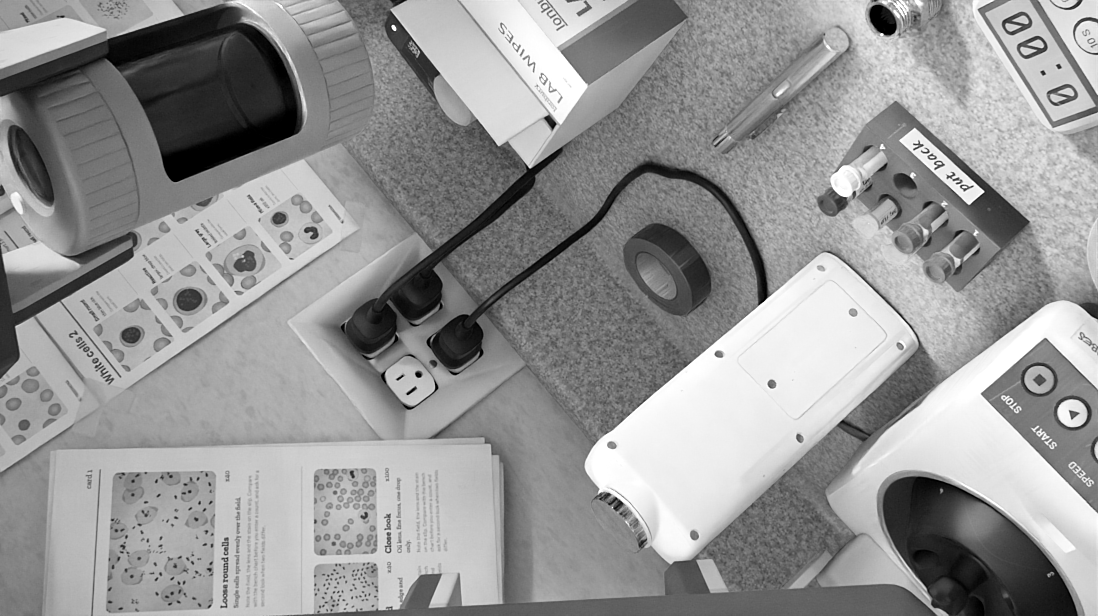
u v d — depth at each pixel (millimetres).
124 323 867
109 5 947
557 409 920
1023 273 618
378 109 946
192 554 807
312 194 932
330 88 444
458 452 870
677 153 794
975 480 604
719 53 702
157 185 407
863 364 695
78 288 414
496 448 899
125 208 402
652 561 896
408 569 835
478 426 901
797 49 650
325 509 836
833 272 719
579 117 744
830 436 852
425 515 850
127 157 394
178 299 881
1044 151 563
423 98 958
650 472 648
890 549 706
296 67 434
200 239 900
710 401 671
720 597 167
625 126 823
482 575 845
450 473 864
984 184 601
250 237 909
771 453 664
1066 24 494
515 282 843
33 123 384
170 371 864
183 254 893
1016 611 619
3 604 790
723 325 876
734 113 724
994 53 553
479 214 935
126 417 847
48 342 849
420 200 928
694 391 673
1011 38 518
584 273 939
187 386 864
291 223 920
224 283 893
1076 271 591
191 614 794
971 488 610
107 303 869
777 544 899
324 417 878
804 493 917
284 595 811
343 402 885
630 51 688
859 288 715
